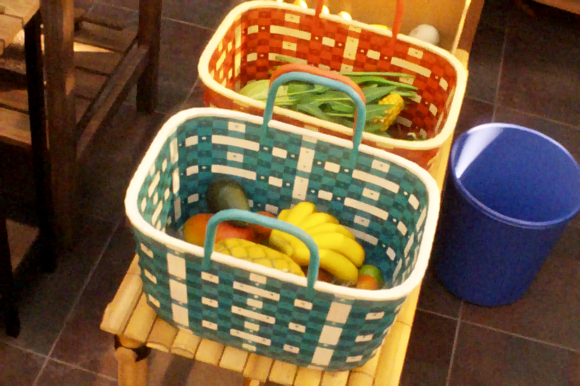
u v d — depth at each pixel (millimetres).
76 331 1967
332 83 1466
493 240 1980
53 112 1848
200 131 1564
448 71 1743
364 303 1330
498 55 2867
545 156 2134
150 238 1360
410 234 1550
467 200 1950
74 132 1917
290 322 1399
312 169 1579
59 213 2046
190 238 1586
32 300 2007
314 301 1348
